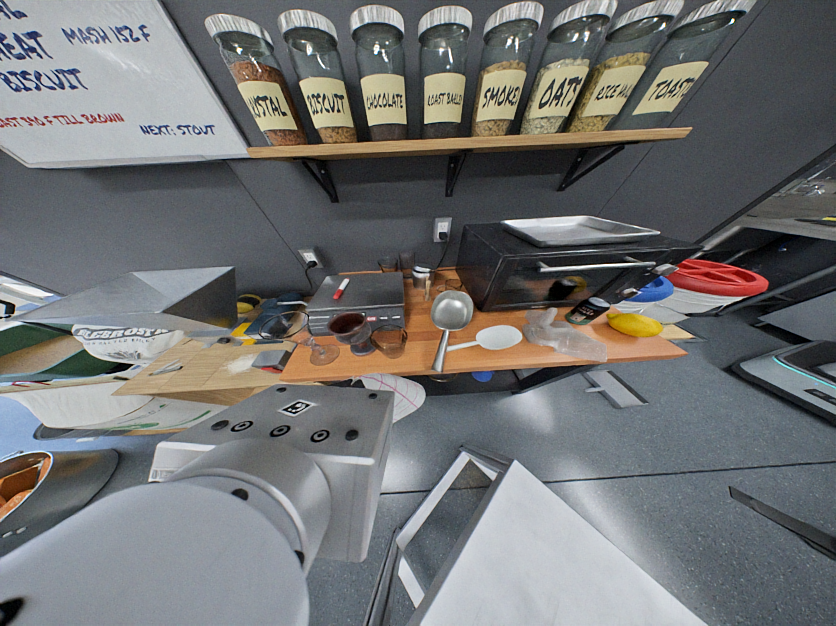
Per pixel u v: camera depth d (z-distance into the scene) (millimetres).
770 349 1262
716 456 823
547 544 300
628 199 622
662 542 644
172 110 395
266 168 497
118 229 611
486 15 329
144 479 836
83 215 569
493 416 991
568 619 250
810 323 1207
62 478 735
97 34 318
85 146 434
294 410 102
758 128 483
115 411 613
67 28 312
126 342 731
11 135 412
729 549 627
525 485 356
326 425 91
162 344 750
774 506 700
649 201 632
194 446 75
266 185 530
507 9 270
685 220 702
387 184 545
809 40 371
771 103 445
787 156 541
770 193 631
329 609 569
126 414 634
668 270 403
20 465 790
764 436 875
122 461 893
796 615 534
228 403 858
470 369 419
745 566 600
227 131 426
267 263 763
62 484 729
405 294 659
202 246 681
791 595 558
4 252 657
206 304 529
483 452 569
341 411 104
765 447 842
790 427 899
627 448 858
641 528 670
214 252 705
